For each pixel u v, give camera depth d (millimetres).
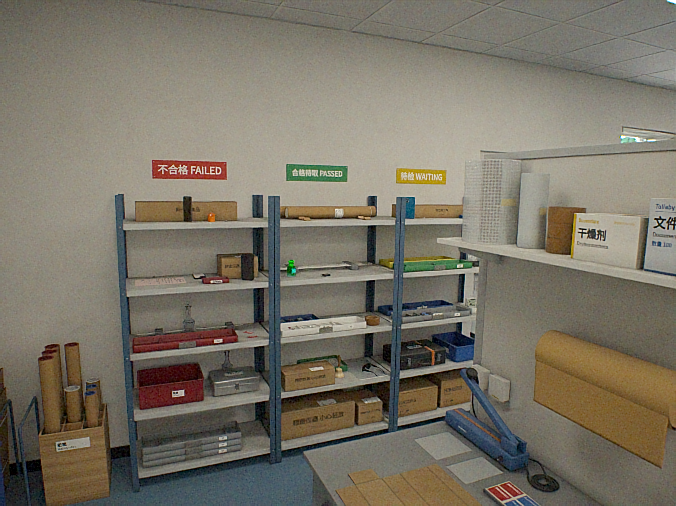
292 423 3201
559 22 3061
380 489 1540
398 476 1614
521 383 1785
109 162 2879
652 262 1104
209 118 3080
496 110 3995
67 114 2750
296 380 3120
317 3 2866
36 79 2660
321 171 3438
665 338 1268
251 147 3216
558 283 1606
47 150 2735
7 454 2737
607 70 4229
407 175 3729
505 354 1861
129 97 2872
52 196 2779
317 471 1643
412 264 3561
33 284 2801
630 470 1373
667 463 1268
